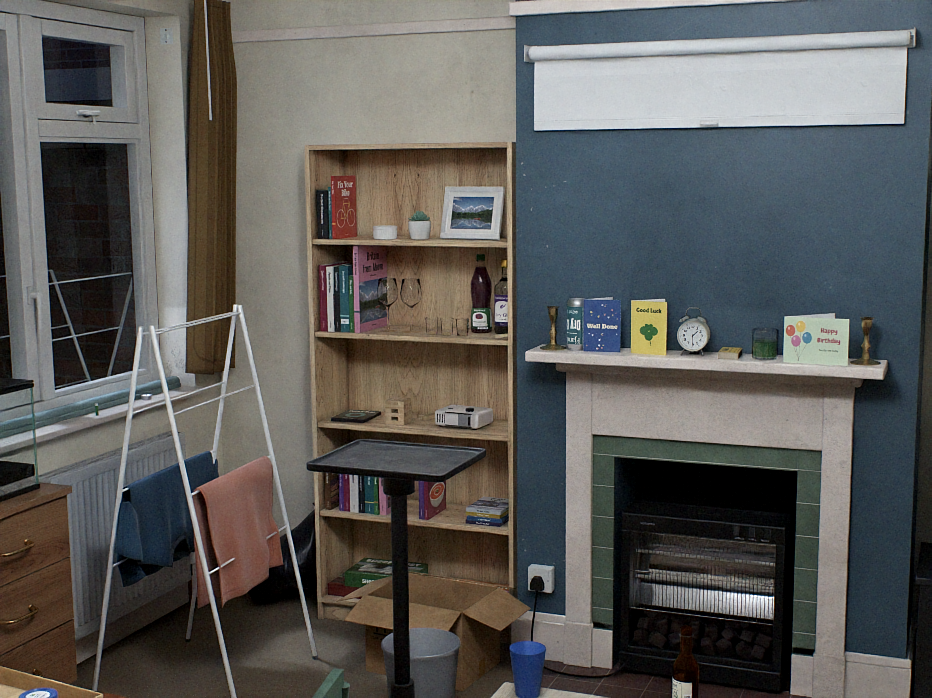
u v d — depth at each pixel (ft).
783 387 13.085
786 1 12.607
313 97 16.062
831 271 12.823
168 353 16.727
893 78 12.286
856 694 13.294
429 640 13.094
